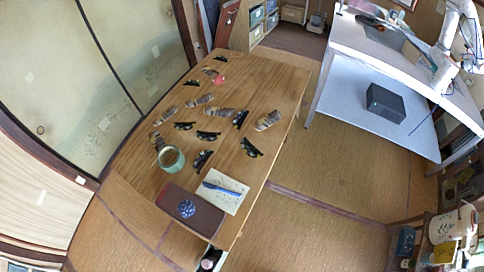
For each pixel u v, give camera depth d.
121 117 1.372
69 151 0.915
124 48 1.091
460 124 0.937
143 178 0.580
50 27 0.456
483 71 0.304
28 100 0.486
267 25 2.303
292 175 1.290
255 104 0.743
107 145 1.299
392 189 1.143
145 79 1.449
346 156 1.345
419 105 1.350
